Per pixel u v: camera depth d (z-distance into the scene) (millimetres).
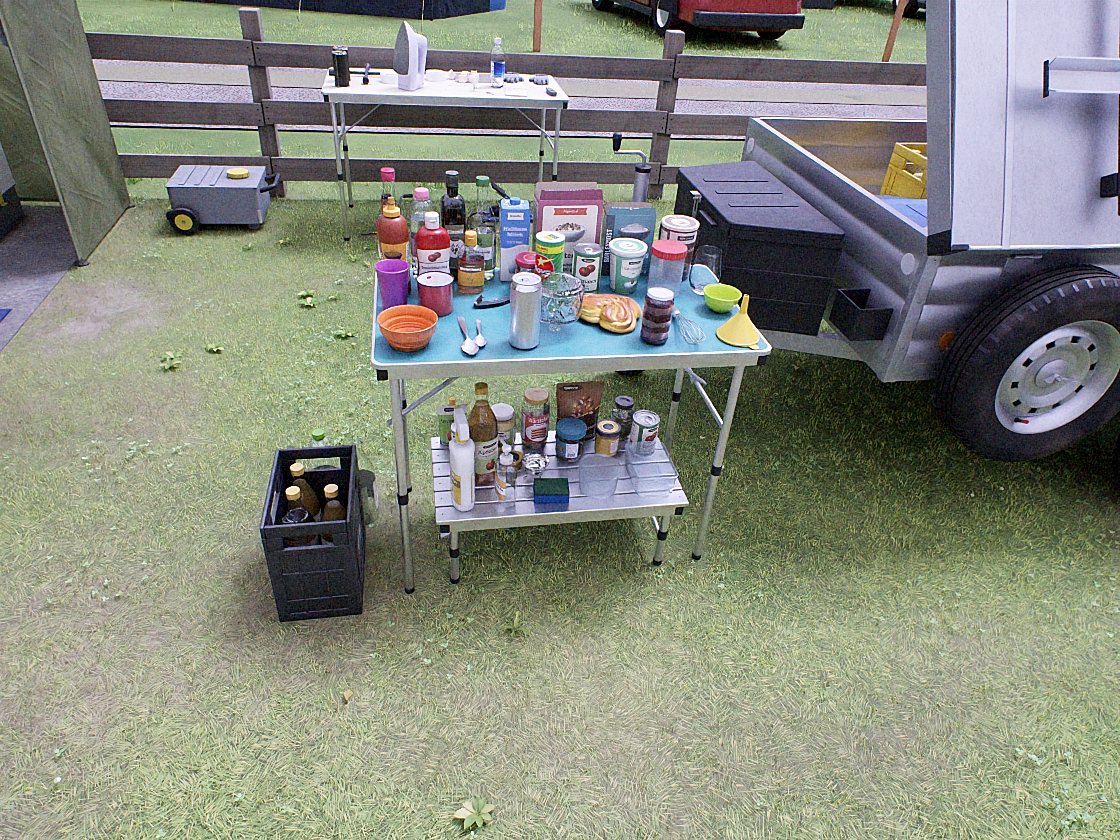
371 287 3471
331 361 2923
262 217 3881
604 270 2003
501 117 4279
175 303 3219
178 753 1605
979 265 2005
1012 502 2491
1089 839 1588
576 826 1534
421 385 2827
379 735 1667
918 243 1990
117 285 3316
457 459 1817
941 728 1778
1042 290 1931
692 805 1586
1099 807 1647
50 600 1909
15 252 3506
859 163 3102
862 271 2243
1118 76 1812
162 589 1959
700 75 4347
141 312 3136
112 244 3658
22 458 2342
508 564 2111
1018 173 1850
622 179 4614
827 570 2176
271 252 3710
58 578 1967
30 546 2051
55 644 1805
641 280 2002
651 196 4734
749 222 2208
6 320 3004
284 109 4055
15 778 1542
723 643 1936
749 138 2951
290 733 1657
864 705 1814
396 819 1522
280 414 2618
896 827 1578
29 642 1805
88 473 2293
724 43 9921
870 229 2201
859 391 3004
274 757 1611
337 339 3064
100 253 3567
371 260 3713
